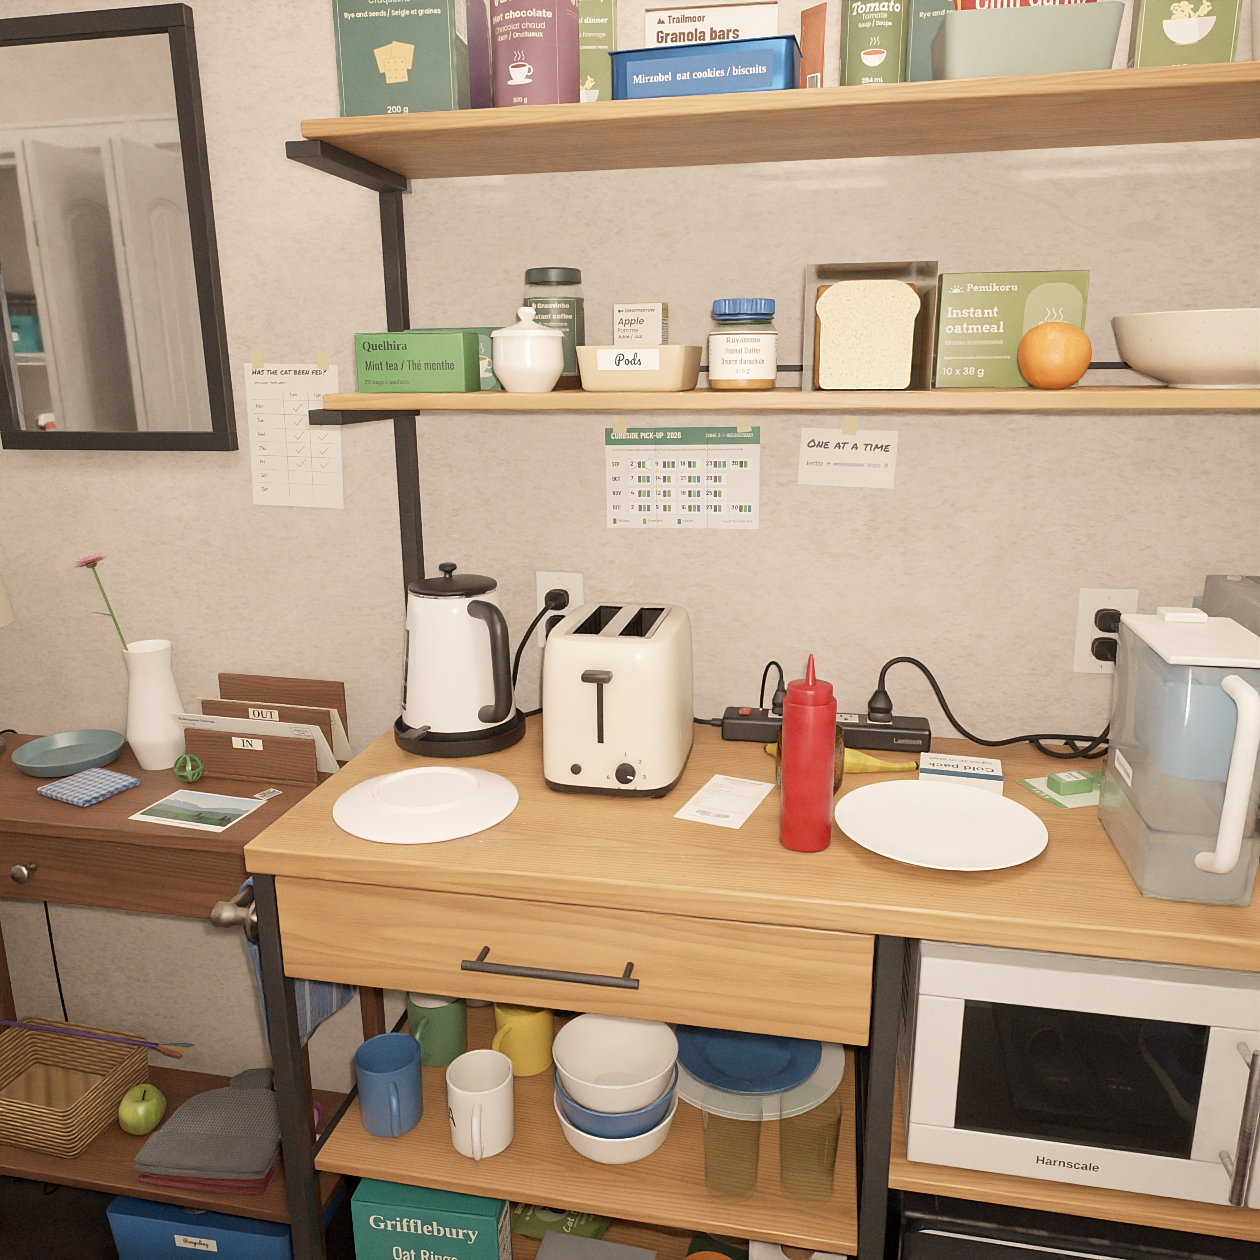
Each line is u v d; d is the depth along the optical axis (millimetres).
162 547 1611
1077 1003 992
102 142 1454
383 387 1183
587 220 1357
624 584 1471
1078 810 1162
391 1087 1228
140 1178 1569
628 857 1061
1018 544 1347
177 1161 1553
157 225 1469
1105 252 1243
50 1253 1659
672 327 1368
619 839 1101
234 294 1482
